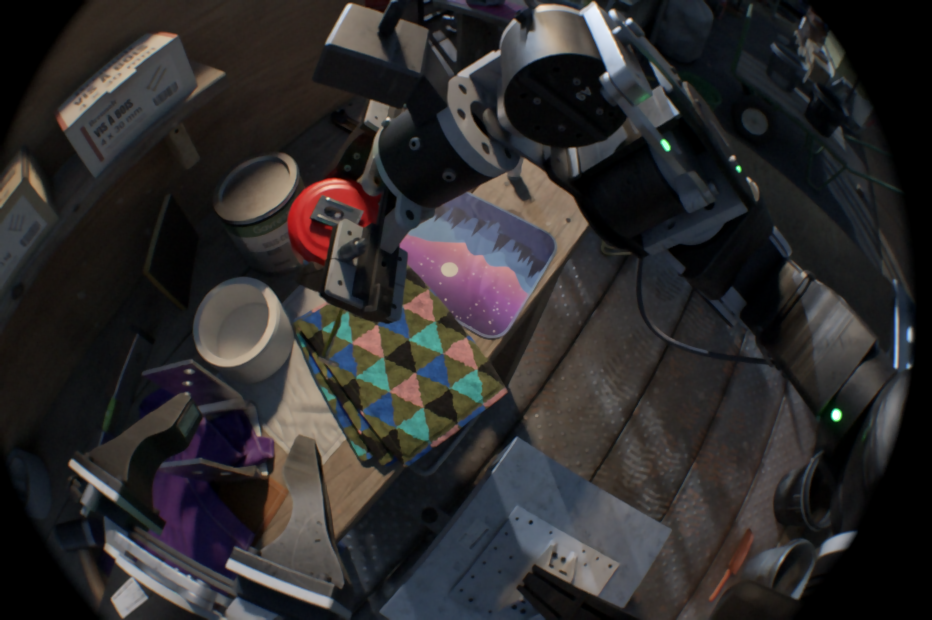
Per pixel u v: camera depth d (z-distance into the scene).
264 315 0.487
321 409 0.449
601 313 1.443
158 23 0.311
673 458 1.205
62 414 0.421
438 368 0.456
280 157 0.462
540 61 0.147
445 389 0.446
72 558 0.319
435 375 0.453
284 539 0.141
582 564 0.671
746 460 1.177
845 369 0.152
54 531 0.302
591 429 1.263
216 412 0.408
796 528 1.017
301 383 0.462
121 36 0.279
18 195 0.207
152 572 0.110
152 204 0.470
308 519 0.150
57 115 0.243
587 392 1.318
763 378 1.315
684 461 1.198
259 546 0.376
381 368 0.455
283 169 0.460
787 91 1.724
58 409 0.424
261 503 0.398
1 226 0.201
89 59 0.261
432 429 0.428
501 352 0.972
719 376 1.328
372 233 0.224
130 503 0.137
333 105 0.660
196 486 0.367
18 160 0.220
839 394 0.152
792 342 0.195
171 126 0.330
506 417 1.286
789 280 0.232
